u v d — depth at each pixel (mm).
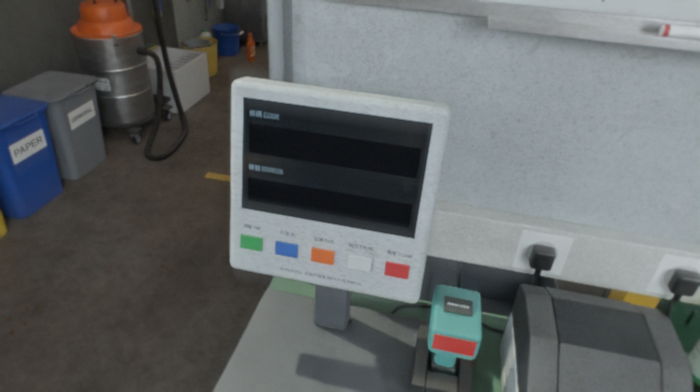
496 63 717
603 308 743
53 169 2613
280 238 710
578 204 807
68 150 2709
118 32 2932
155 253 2337
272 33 740
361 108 619
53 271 2201
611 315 797
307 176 666
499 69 720
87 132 2819
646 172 754
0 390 1703
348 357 832
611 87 699
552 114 738
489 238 840
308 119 638
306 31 753
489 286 2141
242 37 5102
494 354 881
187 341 1918
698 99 683
